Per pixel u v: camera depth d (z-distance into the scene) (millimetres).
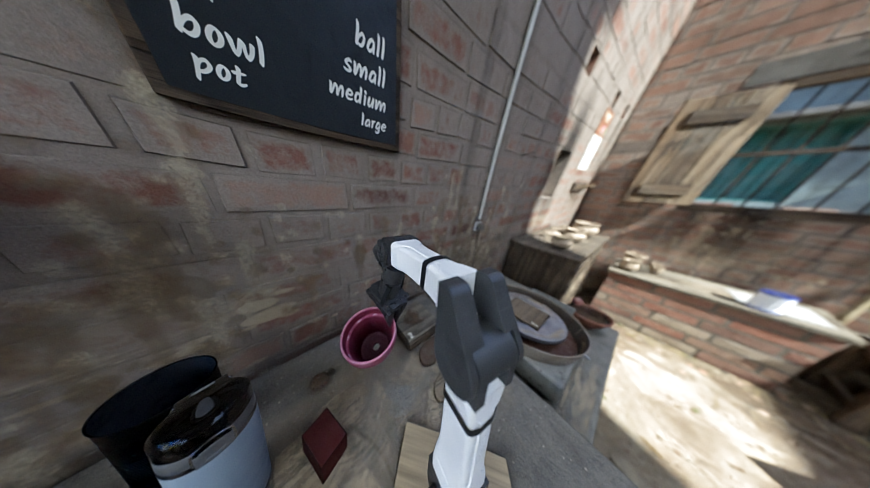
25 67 286
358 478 405
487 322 232
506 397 552
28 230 317
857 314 1662
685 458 1195
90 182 326
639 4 1270
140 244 366
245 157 397
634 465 1120
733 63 1792
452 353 202
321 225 523
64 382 388
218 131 367
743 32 1763
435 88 602
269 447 437
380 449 438
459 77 648
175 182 362
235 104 360
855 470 1331
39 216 318
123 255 360
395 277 429
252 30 350
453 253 1016
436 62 580
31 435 396
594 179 2372
